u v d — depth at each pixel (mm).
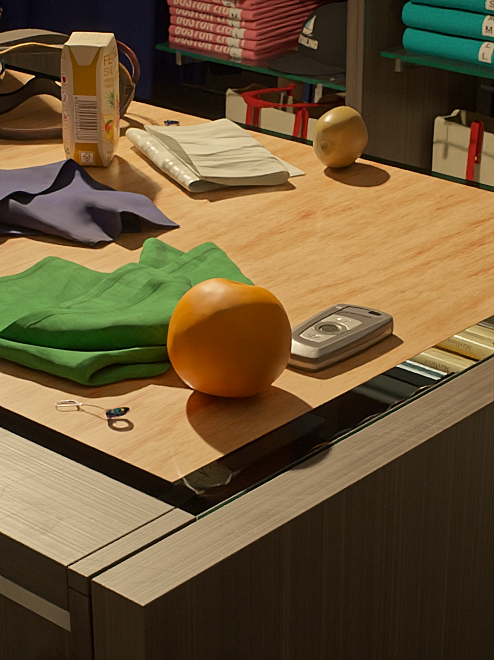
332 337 983
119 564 772
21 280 1097
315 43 3353
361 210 1230
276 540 804
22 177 1274
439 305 1060
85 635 776
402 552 899
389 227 1195
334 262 1131
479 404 928
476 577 972
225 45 3483
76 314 996
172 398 935
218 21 3466
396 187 1279
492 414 934
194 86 4100
